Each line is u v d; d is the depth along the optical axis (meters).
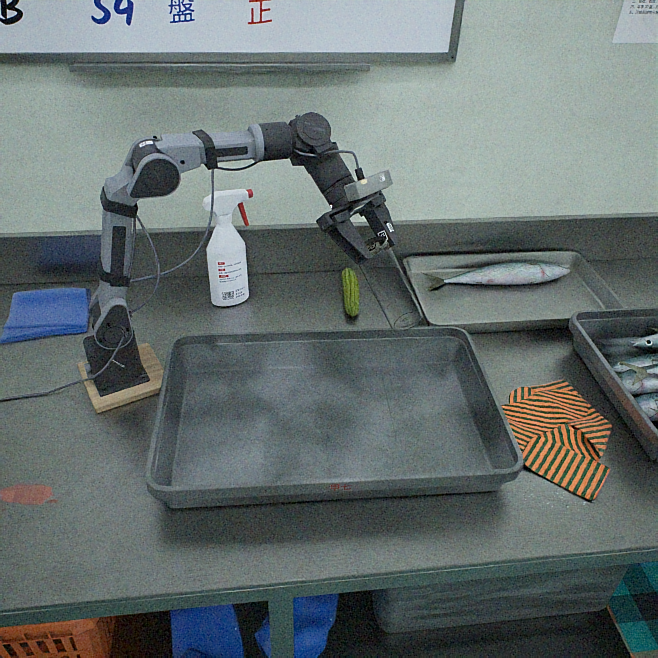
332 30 1.148
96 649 1.262
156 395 1.114
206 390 1.126
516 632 1.448
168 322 1.288
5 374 1.147
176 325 1.280
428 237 1.440
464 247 1.469
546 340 1.276
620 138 1.372
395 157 1.335
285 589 0.847
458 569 0.871
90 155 1.252
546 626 1.461
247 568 0.849
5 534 0.880
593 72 1.274
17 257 1.344
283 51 1.160
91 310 1.073
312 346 1.167
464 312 1.340
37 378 1.140
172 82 1.186
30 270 1.367
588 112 1.326
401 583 0.875
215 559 0.858
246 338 1.149
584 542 0.897
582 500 0.956
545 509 0.941
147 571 0.841
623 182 1.441
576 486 0.973
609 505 0.950
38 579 0.828
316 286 1.411
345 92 1.237
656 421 1.077
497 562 0.872
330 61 1.178
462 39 1.203
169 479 0.953
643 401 1.065
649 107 1.335
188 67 1.108
